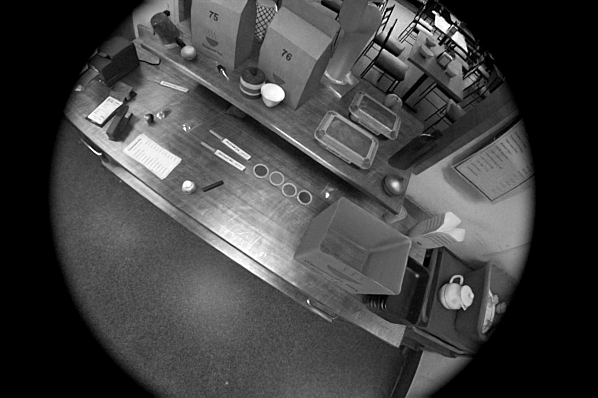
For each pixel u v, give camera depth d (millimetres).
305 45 602
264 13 731
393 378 1496
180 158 815
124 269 1297
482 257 1022
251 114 737
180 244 1466
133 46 813
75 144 1476
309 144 743
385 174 793
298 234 834
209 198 789
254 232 789
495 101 554
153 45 725
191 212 751
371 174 773
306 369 1377
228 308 1400
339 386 1382
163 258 1399
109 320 1151
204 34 694
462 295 824
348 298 793
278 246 794
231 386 1216
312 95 823
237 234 768
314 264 719
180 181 781
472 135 629
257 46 876
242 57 783
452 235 821
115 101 812
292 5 564
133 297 1253
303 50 608
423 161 808
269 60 685
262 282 1528
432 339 1058
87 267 1222
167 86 918
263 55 686
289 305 1518
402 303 722
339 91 884
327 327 1529
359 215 697
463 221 922
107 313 1163
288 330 1450
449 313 919
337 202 657
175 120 870
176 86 929
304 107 806
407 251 657
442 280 978
